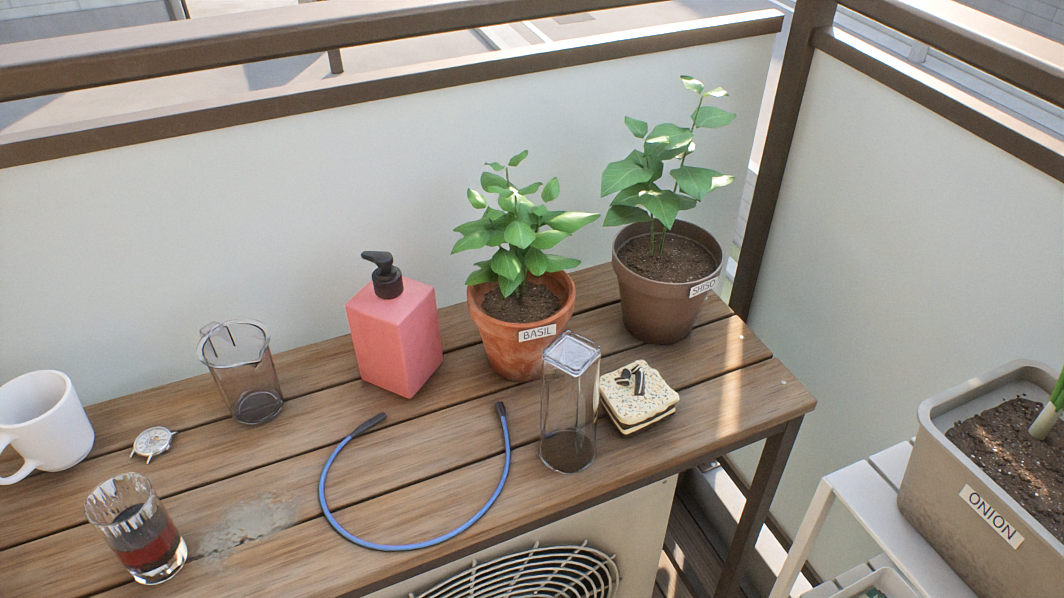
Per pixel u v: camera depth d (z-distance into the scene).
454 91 0.866
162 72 0.690
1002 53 0.709
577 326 0.990
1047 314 0.770
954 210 0.845
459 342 0.963
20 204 0.735
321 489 0.779
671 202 0.835
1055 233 0.739
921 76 0.840
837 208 1.024
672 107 1.022
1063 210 0.725
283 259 0.907
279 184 0.844
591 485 0.795
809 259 1.110
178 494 0.784
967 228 0.835
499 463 0.815
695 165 1.110
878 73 0.881
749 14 0.989
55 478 0.788
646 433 0.851
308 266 0.929
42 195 0.739
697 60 0.989
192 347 0.929
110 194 0.768
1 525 0.743
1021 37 0.723
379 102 0.835
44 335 0.833
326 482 0.792
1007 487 0.616
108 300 0.841
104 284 0.827
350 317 0.833
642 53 0.933
